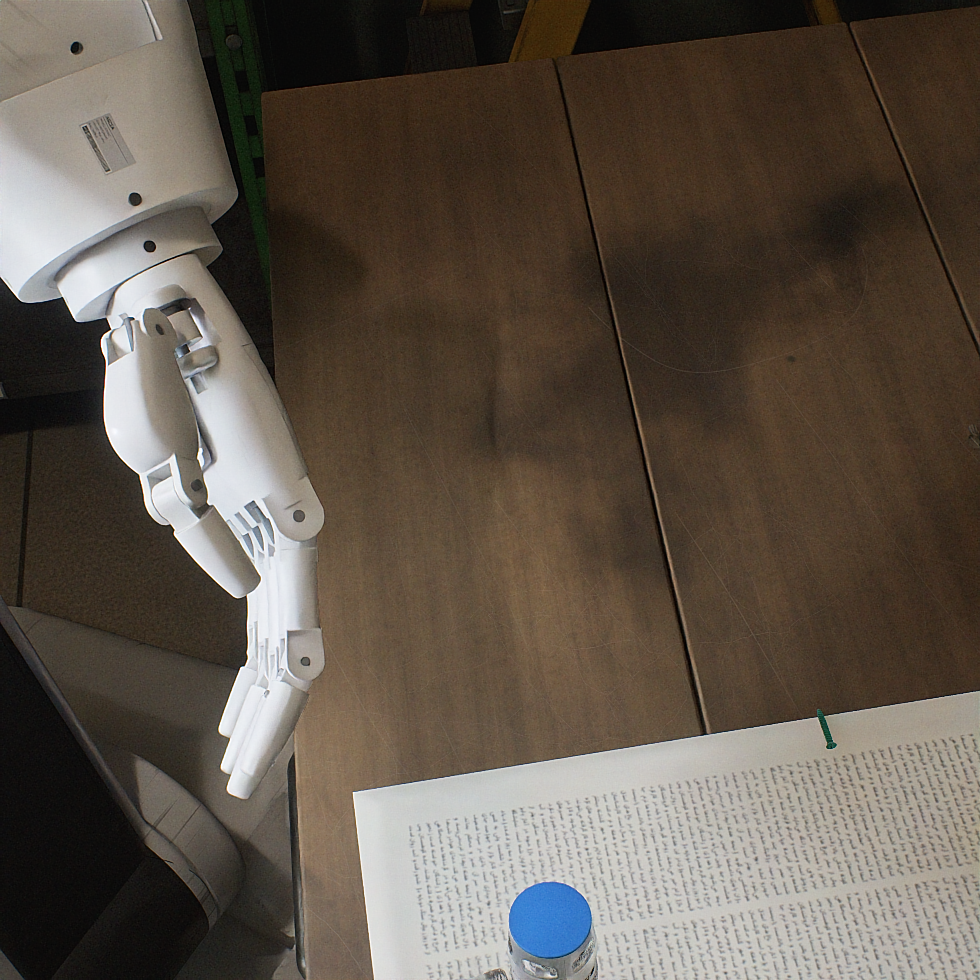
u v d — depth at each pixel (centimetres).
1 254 58.2
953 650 75.3
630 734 73.6
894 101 98.0
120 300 58.5
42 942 107.7
